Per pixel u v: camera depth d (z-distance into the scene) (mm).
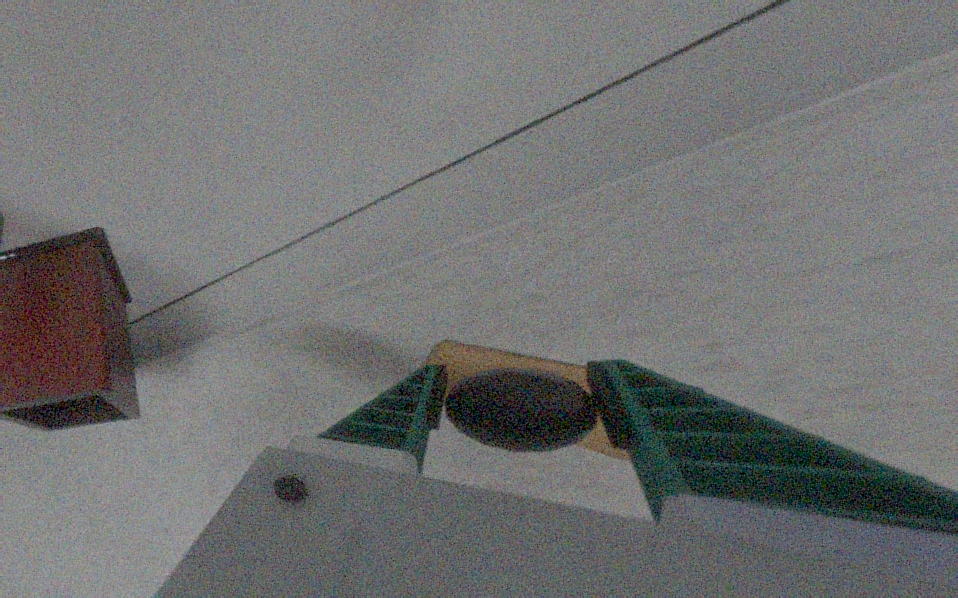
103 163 146
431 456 143
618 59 128
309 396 184
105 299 166
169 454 232
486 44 118
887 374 89
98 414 198
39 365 147
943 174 94
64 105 123
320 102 131
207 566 50
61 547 269
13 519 325
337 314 190
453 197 161
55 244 184
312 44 113
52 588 260
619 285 125
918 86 100
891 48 99
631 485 109
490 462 131
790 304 102
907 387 87
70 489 286
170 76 117
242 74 119
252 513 57
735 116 113
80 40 105
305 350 195
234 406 212
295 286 199
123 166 148
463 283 157
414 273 171
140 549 221
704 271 114
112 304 184
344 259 185
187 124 134
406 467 63
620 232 130
